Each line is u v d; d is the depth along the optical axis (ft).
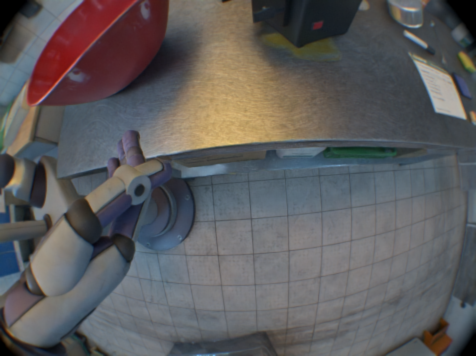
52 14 0.604
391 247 3.281
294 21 0.562
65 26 0.449
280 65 0.750
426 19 0.571
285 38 0.750
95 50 0.356
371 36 0.691
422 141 0.650
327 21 0.553
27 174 1.001
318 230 3.526
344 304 3.362
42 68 0.462
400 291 3.140
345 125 0.712
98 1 0.478
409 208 3.247
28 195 1.037
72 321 0.168
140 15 0.385
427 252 3.065
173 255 3.818
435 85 0.606
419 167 3.225
